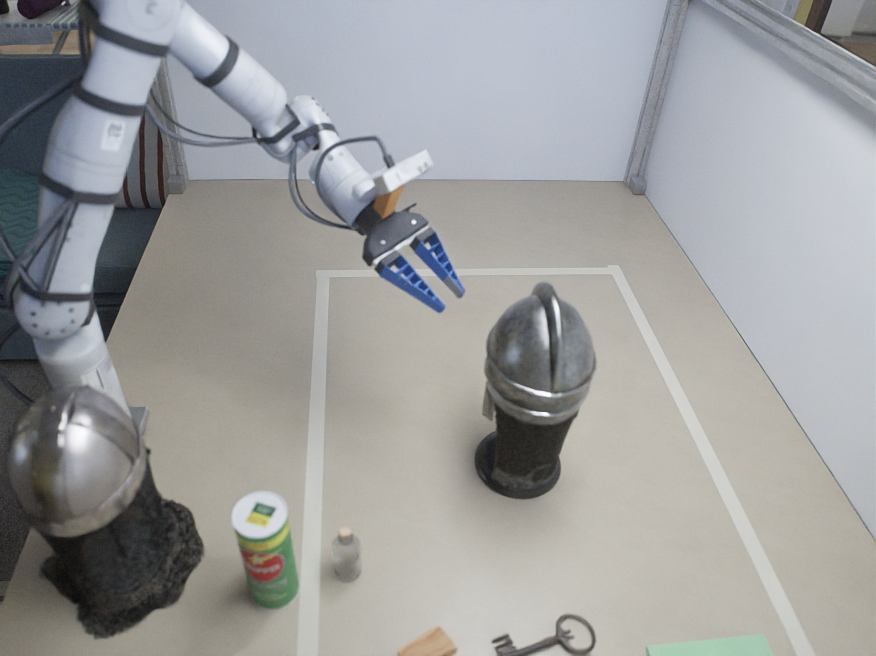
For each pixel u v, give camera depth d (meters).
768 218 1.300
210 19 1.534
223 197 1.727
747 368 1.330
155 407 1.159
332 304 1.410
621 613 0.917
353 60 1.632
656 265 1.599
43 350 0.933
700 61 1.541
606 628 0.899
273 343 1.305
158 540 0.892
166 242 1.553
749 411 1.236
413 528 1.005
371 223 0.967
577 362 0.877
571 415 0.936
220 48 0.839
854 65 1.008
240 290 1.428
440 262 1.017
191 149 1.735
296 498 1.033
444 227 1.673
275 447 1.108
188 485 1.038
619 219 1.758
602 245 1.653
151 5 0.703
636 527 1.028
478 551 0.981
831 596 0.951
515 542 0.996
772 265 1.291
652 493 1.079
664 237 1.702
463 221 1.701
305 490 1.045
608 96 1.759
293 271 1.493
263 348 1.292
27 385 2.243
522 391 0.889
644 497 1.072
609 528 1.024
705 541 1.014
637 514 1.046
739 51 1.377
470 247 1.610
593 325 1.407
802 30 1.151
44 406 0.727
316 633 0.872
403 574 0.945
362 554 0.966
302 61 1.620
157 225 1.607
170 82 1.608
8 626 0.847
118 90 0.742
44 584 0.896
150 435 1.110
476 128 1.781
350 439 1.131
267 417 1.157
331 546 0.973
